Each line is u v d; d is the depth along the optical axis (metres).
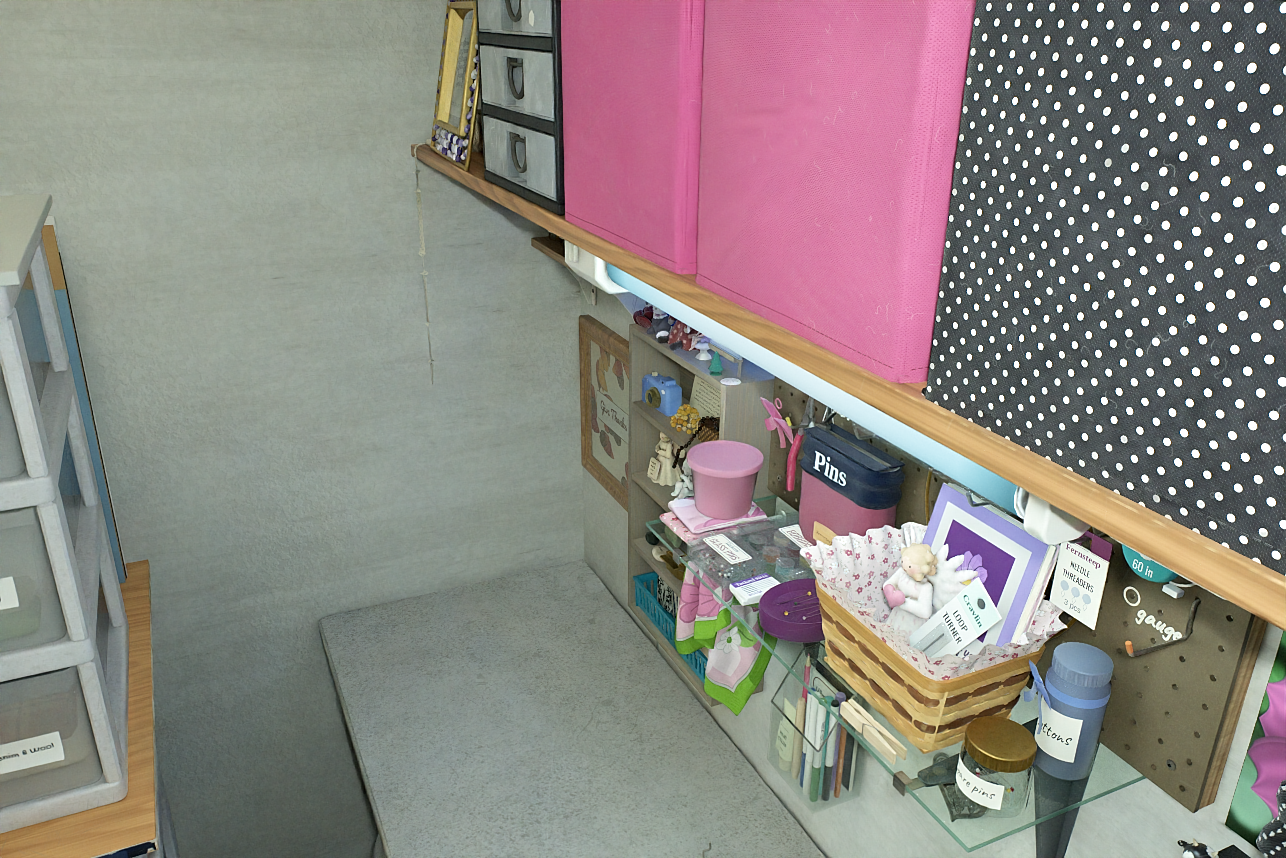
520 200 1.134
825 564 0.911
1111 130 0.421
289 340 1.620
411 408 1.752
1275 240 0.366
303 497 1.724
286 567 1.756
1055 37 0.441
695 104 0.769
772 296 0.686
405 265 1.658
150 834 1.090
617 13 0.840
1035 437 0.488
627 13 0.824
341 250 1.605
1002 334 0.499
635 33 0.817
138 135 1.427
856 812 1.234
